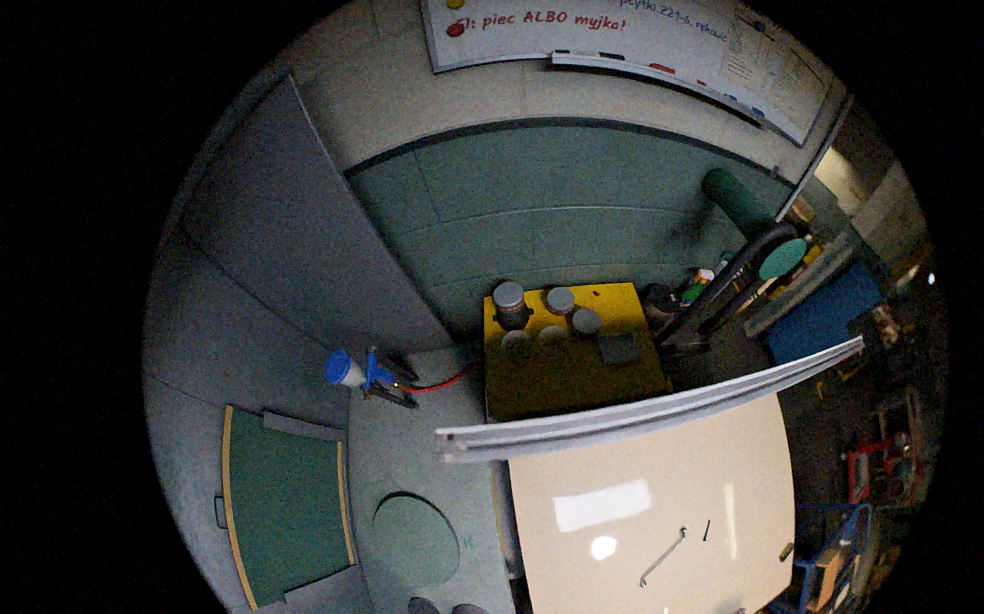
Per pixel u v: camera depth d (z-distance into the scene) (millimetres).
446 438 290
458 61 173
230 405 232
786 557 513
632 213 585
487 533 629
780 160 307
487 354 776
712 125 292
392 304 572
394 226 500
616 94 269
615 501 760
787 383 307
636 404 304
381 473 687
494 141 361
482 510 659
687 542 670
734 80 153
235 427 229
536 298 857
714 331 1004
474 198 491
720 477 764
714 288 485
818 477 1200
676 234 662
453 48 145
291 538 286
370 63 113
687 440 834
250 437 274
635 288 949
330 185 224
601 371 752
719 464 786
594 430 301
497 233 612
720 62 127
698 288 834
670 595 575
